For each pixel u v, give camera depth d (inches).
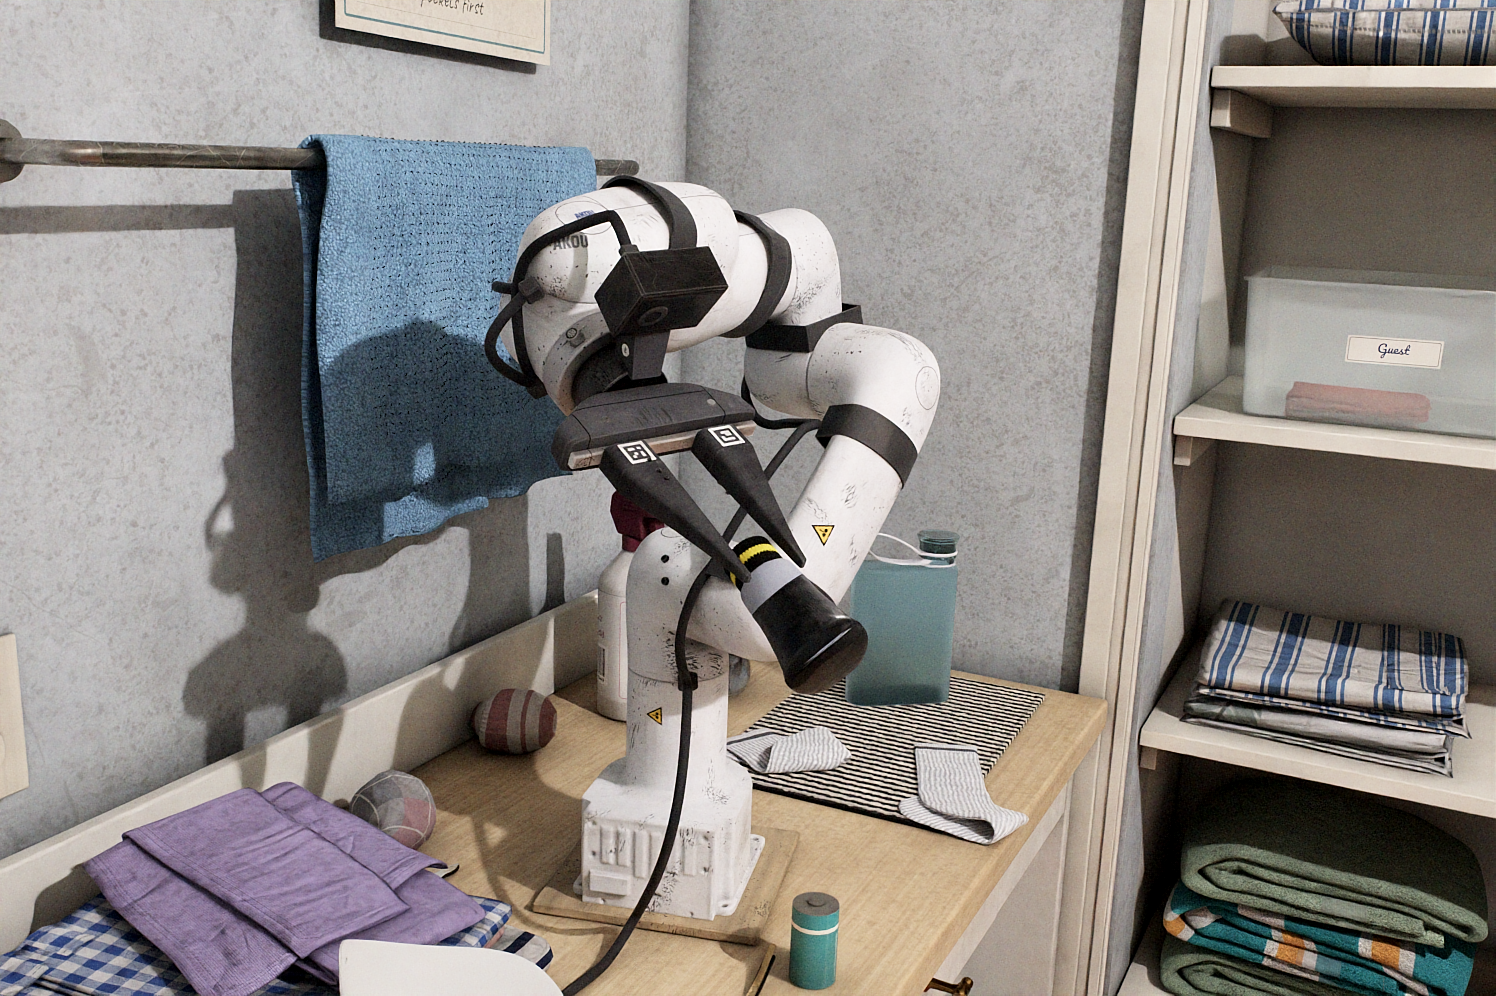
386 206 42.35
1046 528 62.32
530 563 59.83
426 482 47.45
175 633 43.07
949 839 48.24
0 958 33.63
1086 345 59.92
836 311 43.67
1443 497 69.09
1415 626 70.85
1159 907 75.44
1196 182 56.79
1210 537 74.61
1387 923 62.21
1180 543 66.22
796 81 63.53
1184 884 69.05
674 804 37.96
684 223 36.78
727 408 36.04
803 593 31.24
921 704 59.93
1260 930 65.19
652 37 62.74
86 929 35.03
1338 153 68.21
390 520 46.56
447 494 49.28
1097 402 60.18
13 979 32.91
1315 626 69.10
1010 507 62.89
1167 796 74.31
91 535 39.86
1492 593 68.94
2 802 38.47
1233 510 73.80
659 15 63.01
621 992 38.70
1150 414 58.66
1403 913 62.48
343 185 40.55
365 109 47.28
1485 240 66.10
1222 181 62.62
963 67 59.97
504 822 48.37
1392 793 58.28
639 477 33.06
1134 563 60.21
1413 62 54.40
